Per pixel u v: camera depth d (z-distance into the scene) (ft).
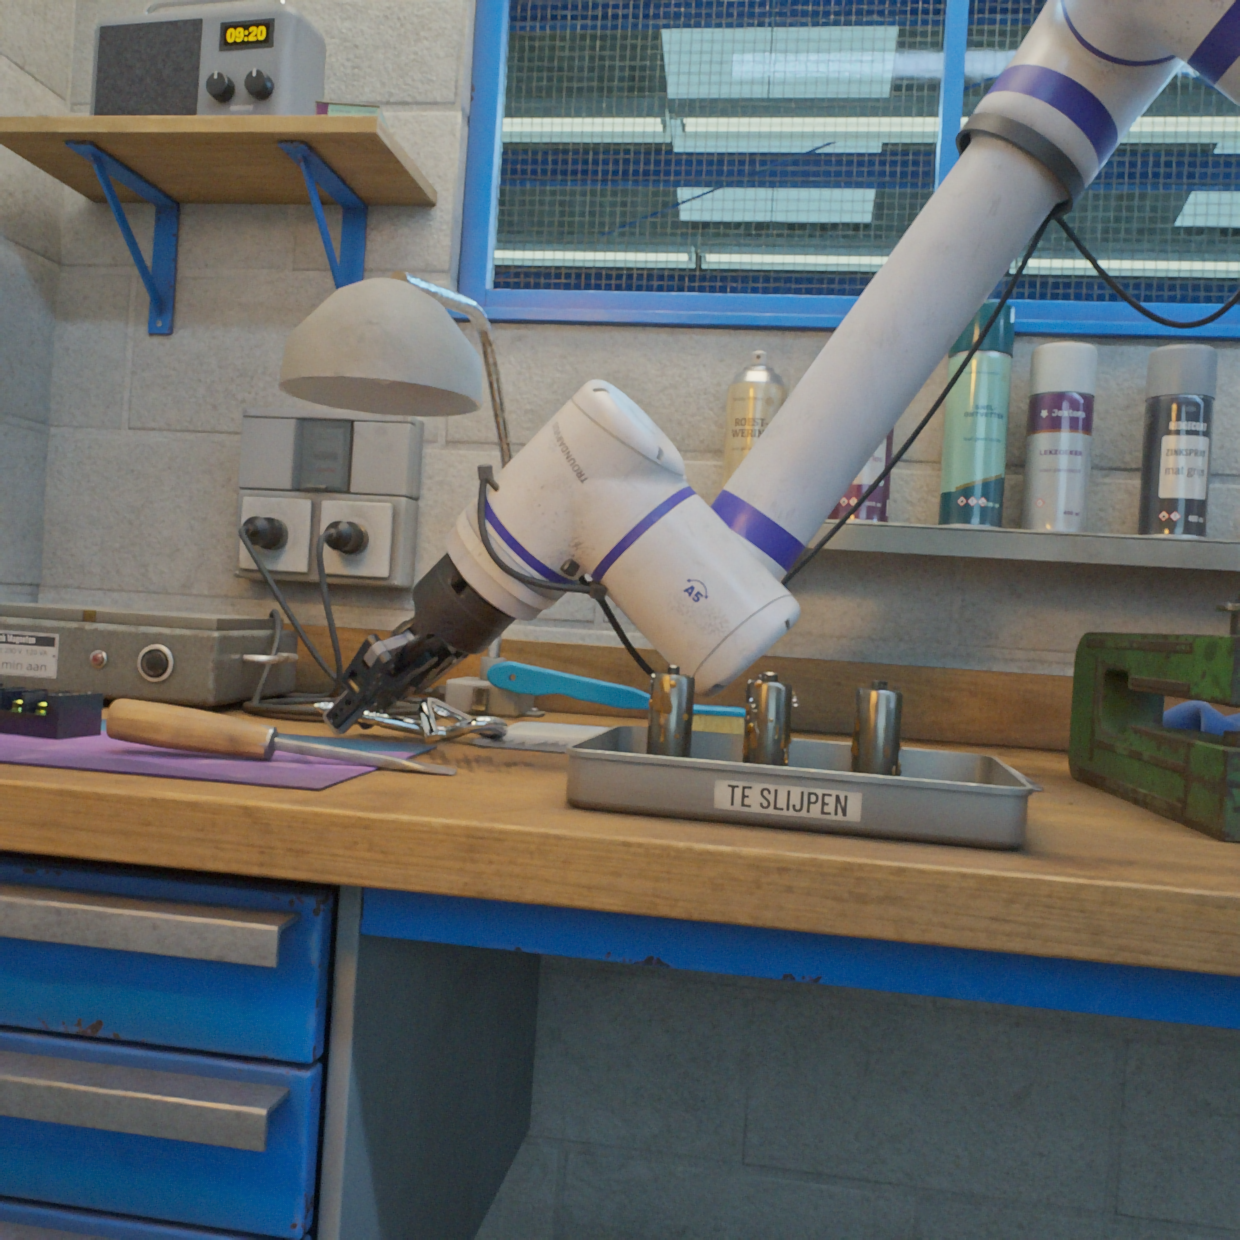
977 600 4.043
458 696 3.880
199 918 2.024
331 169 4.024
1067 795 2.764
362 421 4.209
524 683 3.733
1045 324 3.976
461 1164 3.023
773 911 1.850
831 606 4.118
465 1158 3.061
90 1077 2.087
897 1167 4.063
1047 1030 3.996
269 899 2.105
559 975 4.254
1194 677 2.390
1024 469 3.858
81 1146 2.155
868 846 1.937
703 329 4.197
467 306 3.346
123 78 4.093
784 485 2.978
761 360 3.950
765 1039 4.136
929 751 2.511
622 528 2.584
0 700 2.615
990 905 1.800
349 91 4.404
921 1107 4.053
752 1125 4.139
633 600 2.627
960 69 4.181
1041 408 3.781
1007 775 2.224
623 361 4.238
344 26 4.411
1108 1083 3.962
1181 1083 3.927
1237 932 1.746
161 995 2.134
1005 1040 4.014
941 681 3.983
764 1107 4.134
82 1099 2.049
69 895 2.110
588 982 4.234
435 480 4.339
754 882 1.855
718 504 3.064
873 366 2.953
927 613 4.068
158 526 4.504
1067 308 4.113
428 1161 2.708
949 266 2.931
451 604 2.760
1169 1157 3.929
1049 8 2.926
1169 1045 3.935
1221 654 2.273
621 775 2.097
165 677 3.320
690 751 2.461
